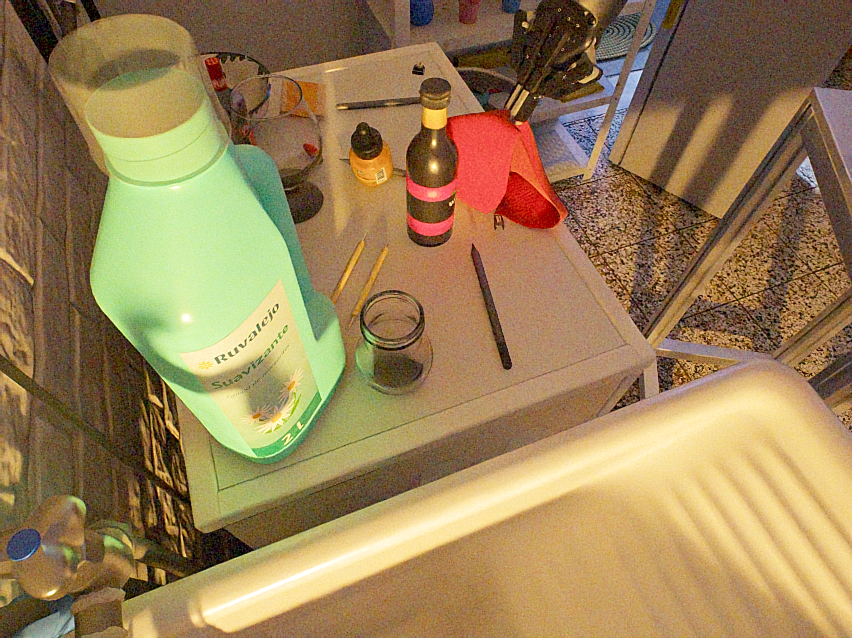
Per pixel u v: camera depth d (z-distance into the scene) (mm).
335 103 756
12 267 536
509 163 600
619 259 1737
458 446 536
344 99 762
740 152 1636
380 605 562
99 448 600
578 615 475
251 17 1371
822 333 1231
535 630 485
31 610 289
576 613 477
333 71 798
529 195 660
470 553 534
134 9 1263
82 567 254
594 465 465
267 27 1405
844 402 682
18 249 551
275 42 1443
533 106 579
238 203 280
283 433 436
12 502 427
